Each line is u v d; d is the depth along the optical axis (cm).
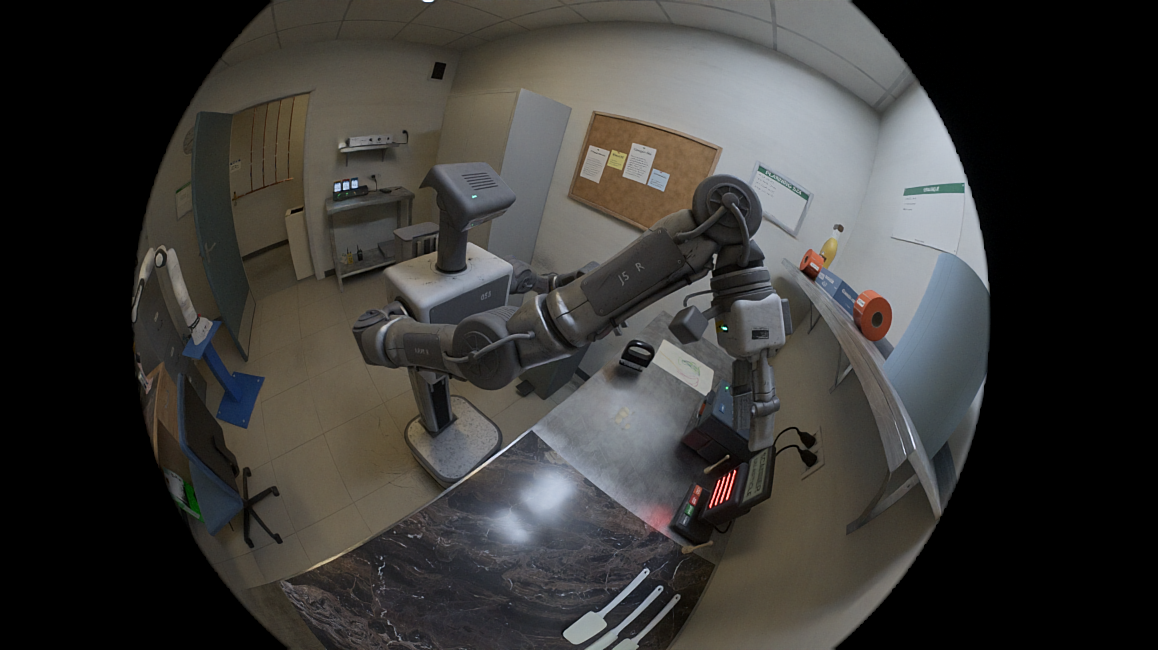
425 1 55.4
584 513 49.7
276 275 179.8
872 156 35.7
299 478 73.3
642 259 23.1
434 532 37.1
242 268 108.2
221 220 58.7
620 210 139.1
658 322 128.9
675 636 21.3
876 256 38.7
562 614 28.0
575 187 151.7
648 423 76.5
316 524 60.0
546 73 129.0
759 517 41.5
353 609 13.2
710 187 18.7
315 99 92.5
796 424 55.7
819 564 12.1
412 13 66.7
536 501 49.9
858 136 37.2
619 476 59.8
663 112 101.4
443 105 201.6
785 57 42.2
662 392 89.3
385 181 211.5
